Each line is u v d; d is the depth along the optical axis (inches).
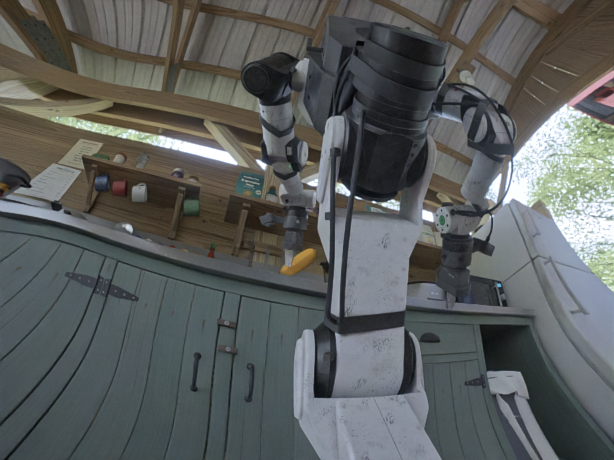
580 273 57.67
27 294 23.16
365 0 86.15
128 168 53.88
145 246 30.98
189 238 60.79
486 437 30.69
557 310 46.17
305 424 13.72
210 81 99.14
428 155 17.26
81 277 25.98
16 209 26.46
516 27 92.36
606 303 52.45
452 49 97.10
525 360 47.22
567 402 39.97
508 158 104.28
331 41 19.94
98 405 20.30
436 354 37.13
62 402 19.85
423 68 12.67
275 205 62.27
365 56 14.27
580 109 117.99
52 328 22.24
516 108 102.46
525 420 36.06
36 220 27.15
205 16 84.32
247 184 65.47
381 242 17.46
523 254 58.36
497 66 99.23
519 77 100.18
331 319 15.41
